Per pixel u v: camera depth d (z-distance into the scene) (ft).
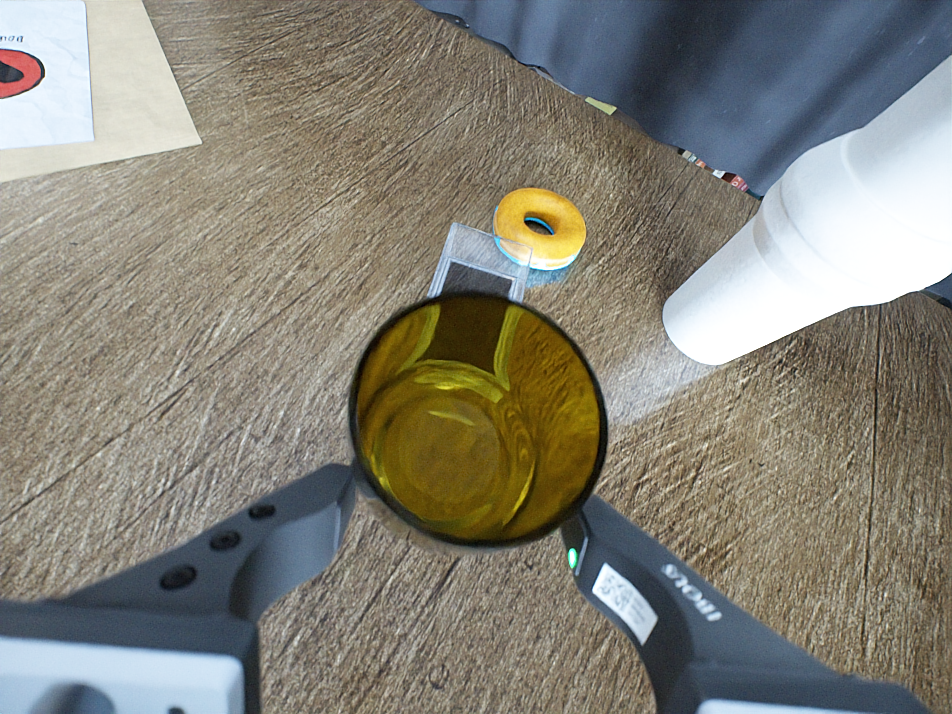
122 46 1.457
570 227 1.312
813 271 0.879
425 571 0.945
